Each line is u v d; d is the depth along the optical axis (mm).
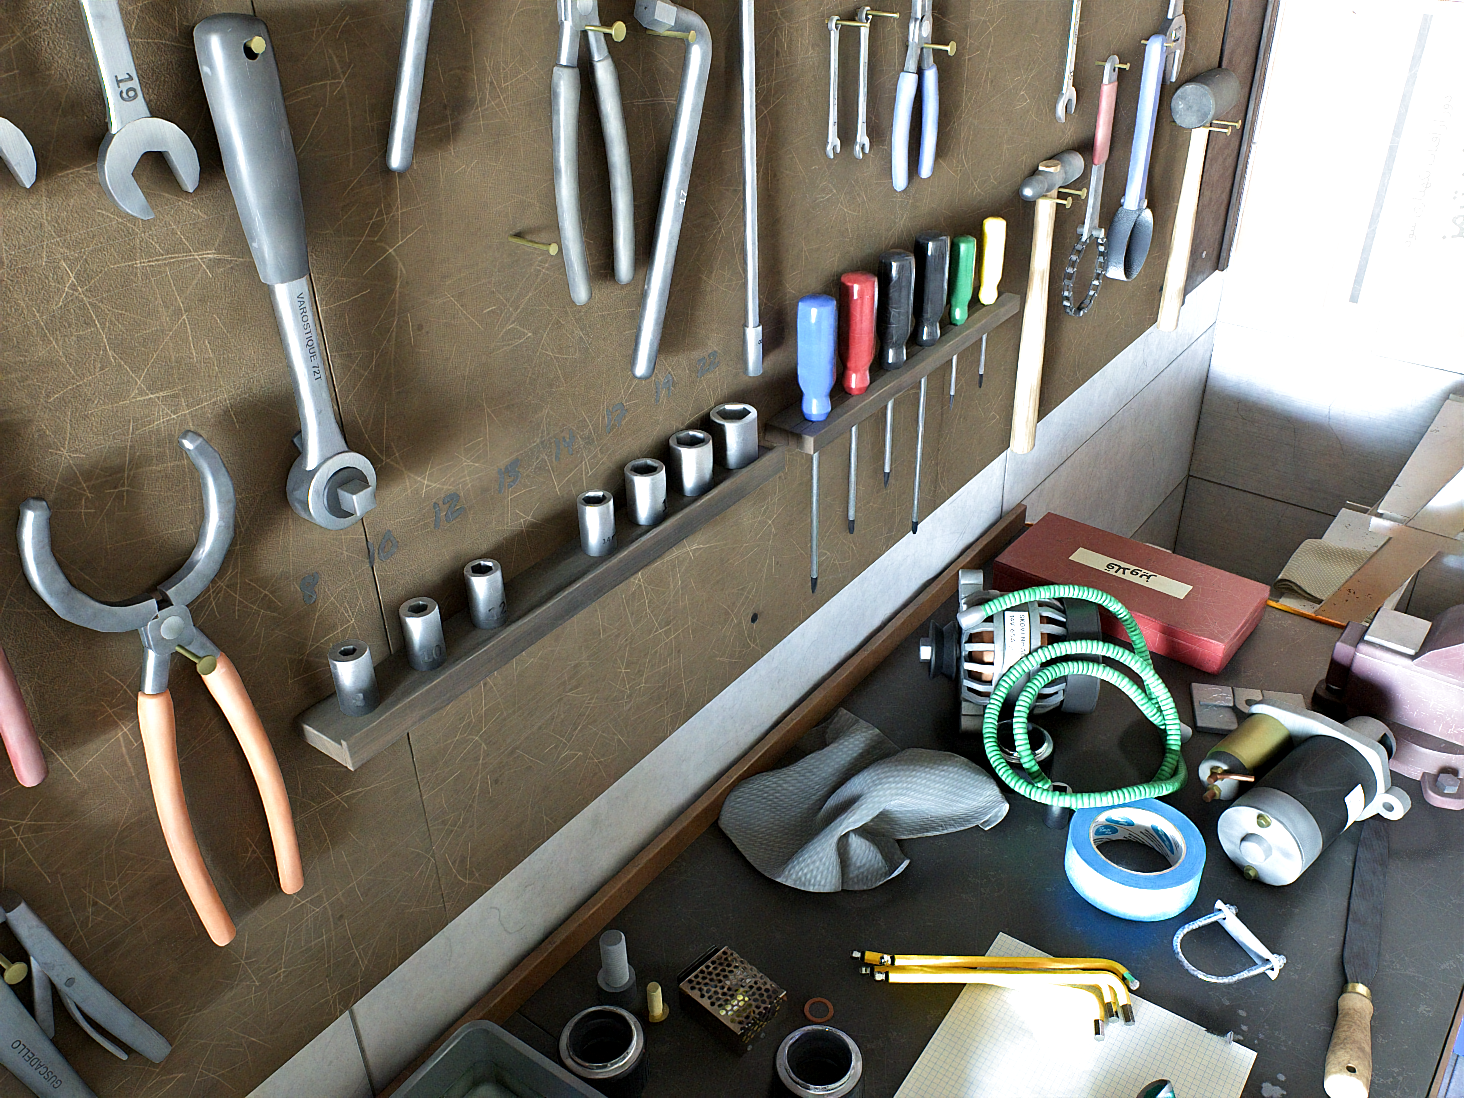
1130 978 1002
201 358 597
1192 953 1046
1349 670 1260
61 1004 647
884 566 1364
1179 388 2054
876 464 1192
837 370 1079
